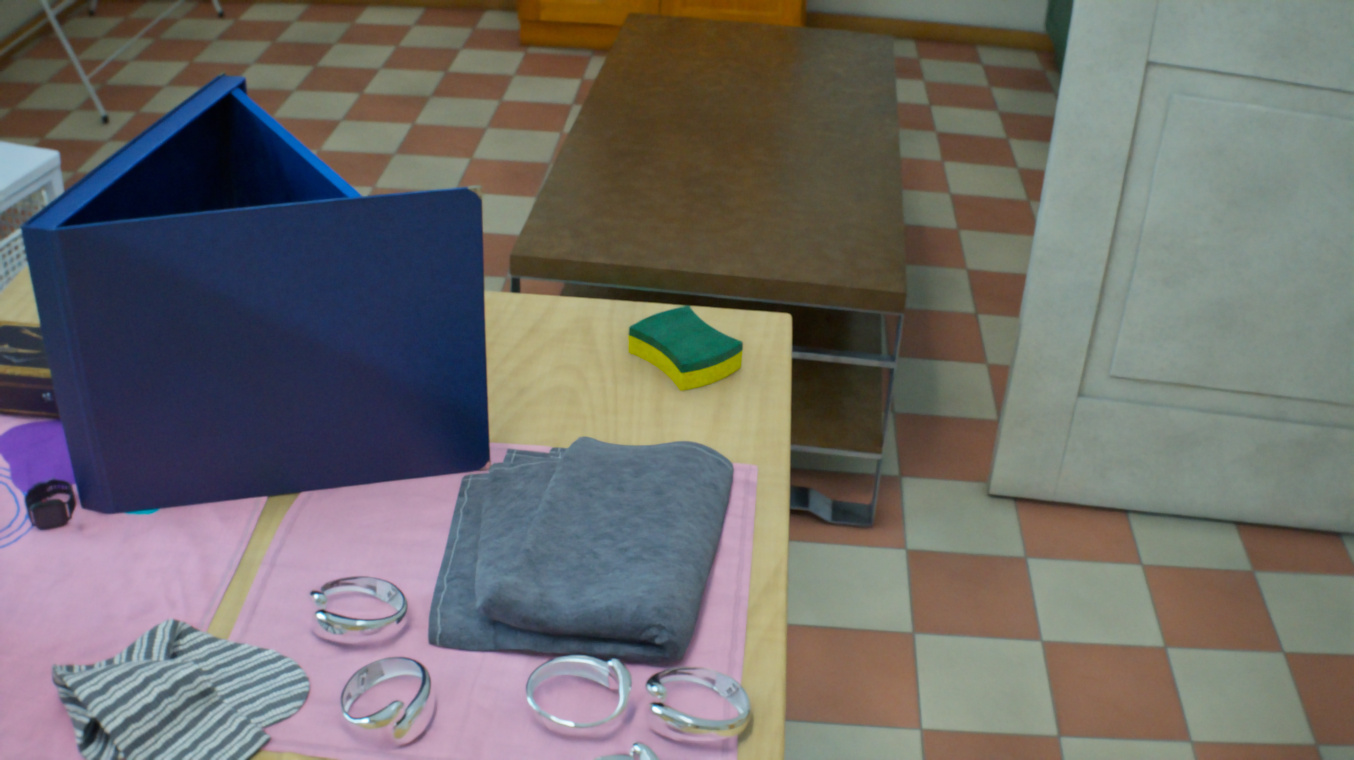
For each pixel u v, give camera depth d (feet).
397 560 3.352
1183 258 6.924
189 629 3.049
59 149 11.353
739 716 2.892
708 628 3.209
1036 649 6.804
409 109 12.273
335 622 3.053
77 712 2.759
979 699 6.499
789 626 6.886
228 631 3.105
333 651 3.073
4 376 3.672
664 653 3.067
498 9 14.721
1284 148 6.534
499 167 11.289
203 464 3.423
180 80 12.760
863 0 14.450
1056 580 7.259
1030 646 6.821
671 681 3.058
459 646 3.095
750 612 3.267
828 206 7.566
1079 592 7.182
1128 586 7.234
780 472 3.740
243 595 3.212
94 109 12.120
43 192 6.201
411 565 3.339
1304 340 7.057
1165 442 7.498
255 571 3.287
